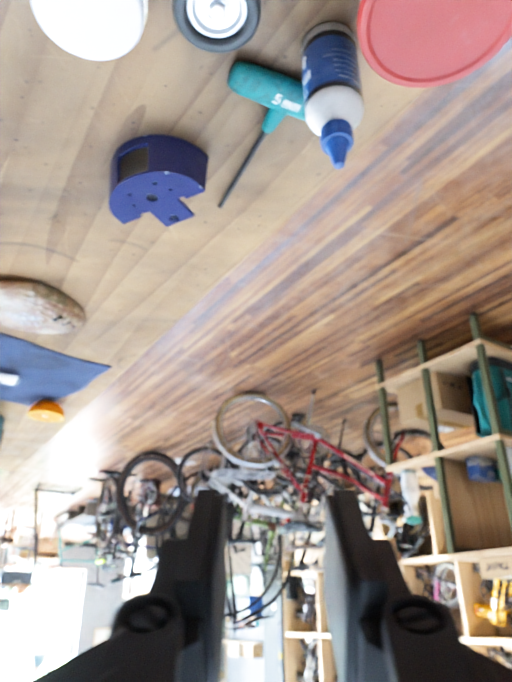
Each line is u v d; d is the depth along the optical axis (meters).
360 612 0.104
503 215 1.948
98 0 0.302
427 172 1.761
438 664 0.086
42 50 0.447
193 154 0.530
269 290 2.392
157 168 0.510
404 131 1.613
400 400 2.935
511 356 2.612
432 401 2.658
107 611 9.965
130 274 0.736
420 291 2.399
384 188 1.826
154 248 0.684
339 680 0.116
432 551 5.622
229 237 0.665
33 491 6.031
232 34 0.392
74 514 7.185
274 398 3.559
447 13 0.344
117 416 3.877
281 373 3.198
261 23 0.426
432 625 0.095
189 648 0.098
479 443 2.362
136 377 3.253
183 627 0.102
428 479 5.404
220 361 3.050
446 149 1.675
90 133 0.523
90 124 0.513
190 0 0.370
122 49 0.328
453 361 2.663
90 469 5.246
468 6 0.340
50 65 0.459
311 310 2.547
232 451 3.230
